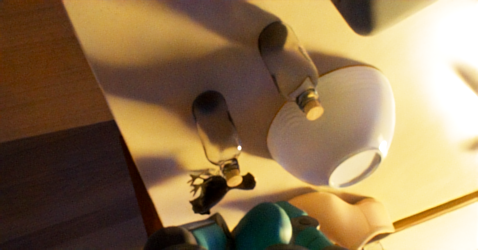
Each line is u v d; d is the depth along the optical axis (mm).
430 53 517
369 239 755
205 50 394
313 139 473
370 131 471
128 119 426
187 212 602
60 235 1880
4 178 1506
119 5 332
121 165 1668
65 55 693
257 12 382
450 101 620
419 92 573
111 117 827
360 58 479
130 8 337
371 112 470
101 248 2080
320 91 469
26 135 790
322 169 488
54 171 1565
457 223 1048
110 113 819
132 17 344
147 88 404
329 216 677
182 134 471
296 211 279
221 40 391
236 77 434
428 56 520
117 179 1725
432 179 818
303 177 517
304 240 255
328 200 676
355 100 466
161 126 450
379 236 764
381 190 777
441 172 807
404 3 208
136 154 470
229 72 425
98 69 370
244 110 477
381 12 207
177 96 425
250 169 575
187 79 413
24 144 1420
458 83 590
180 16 358
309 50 441
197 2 353
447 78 571
